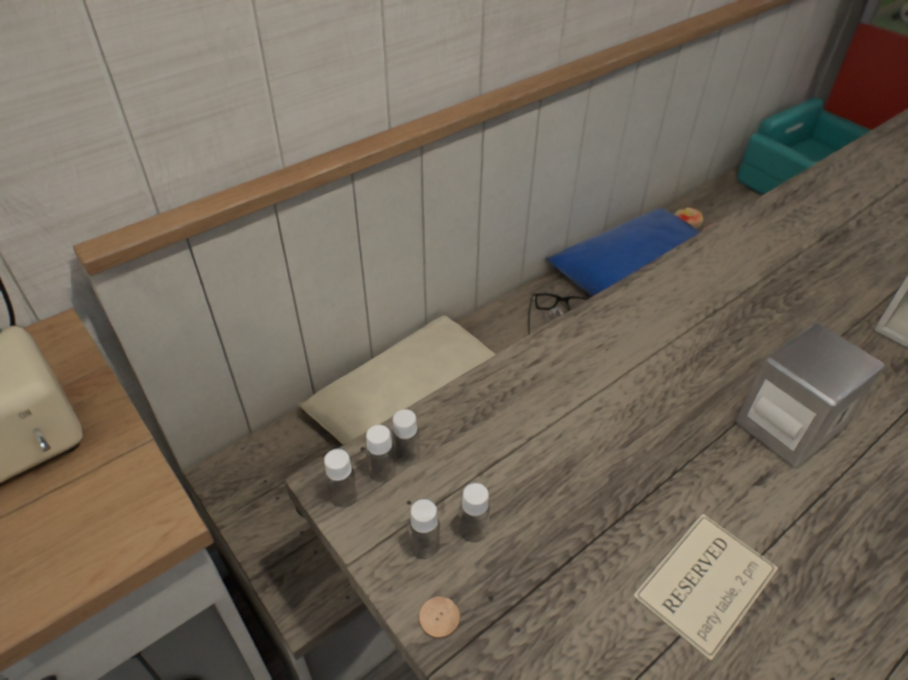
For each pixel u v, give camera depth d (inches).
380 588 31.24
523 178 54.96
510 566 32.03
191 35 34.59
